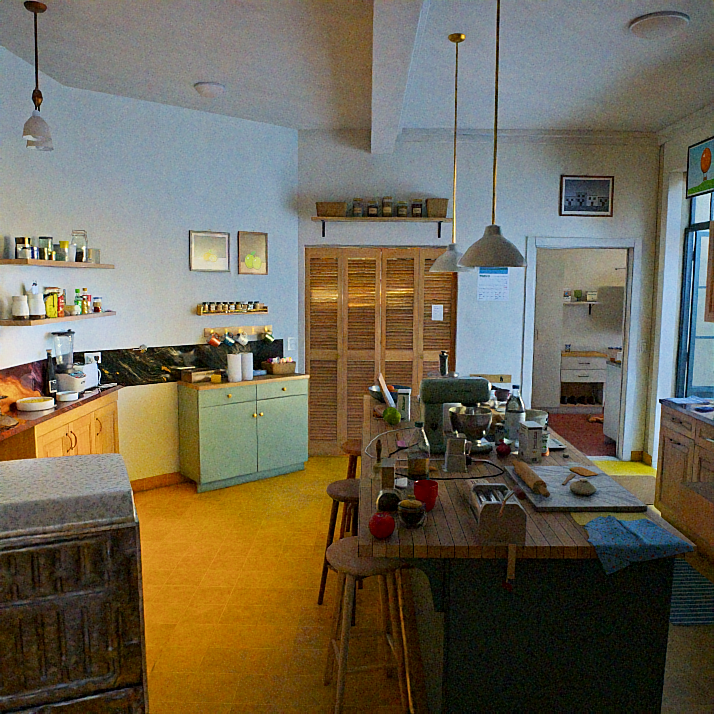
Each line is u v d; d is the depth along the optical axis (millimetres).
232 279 5523
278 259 5813
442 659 2081
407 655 2521
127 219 4877
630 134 5715
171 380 5216
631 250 5939
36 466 2461
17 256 3763
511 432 2964
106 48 3763
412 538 1986
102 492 2171
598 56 3839
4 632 2017
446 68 4116
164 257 5102
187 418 5147
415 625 3144
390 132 4988
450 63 4019
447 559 2032
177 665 2783
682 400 4364
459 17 3308
